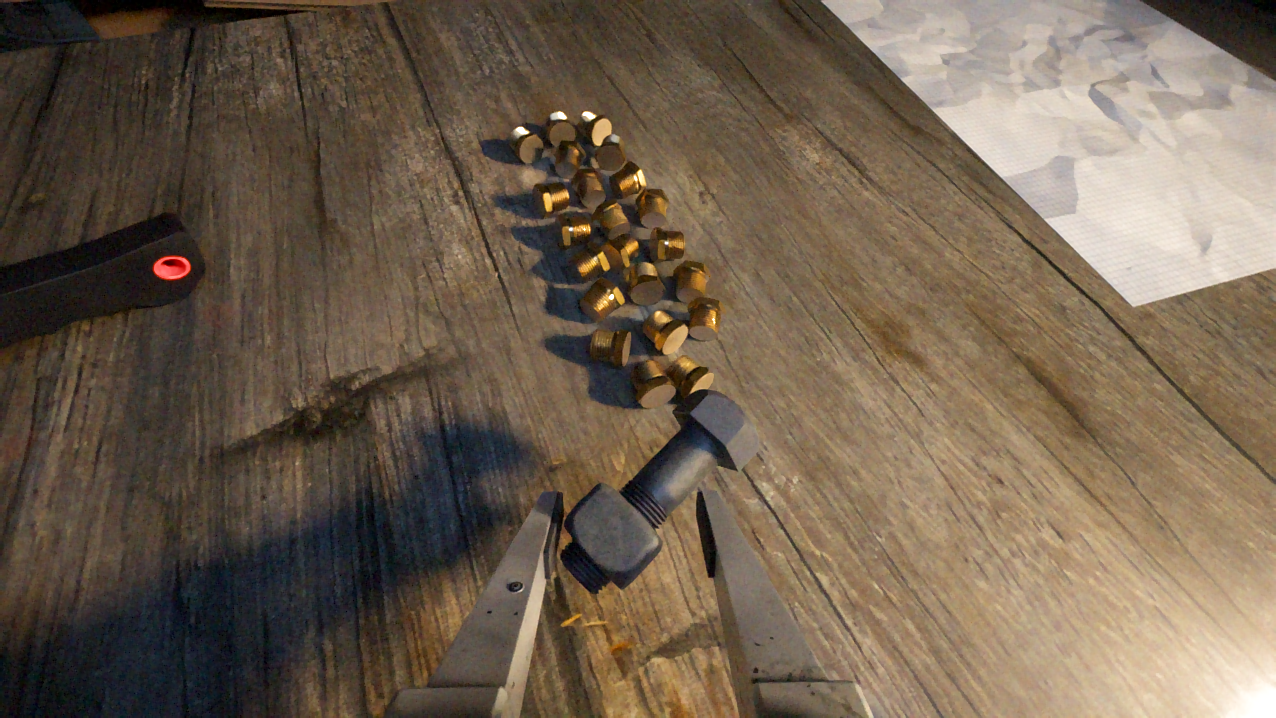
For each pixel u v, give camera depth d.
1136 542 0.240
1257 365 0.304
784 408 0.266
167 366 0.254
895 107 0.427
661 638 0.205
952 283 0.323
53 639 0.191
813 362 0.283
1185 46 0.527
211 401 0.246
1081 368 0.294
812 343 0.290
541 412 0.255
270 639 0.196
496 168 0.351
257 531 0.216
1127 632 0.219
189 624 0.197
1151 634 0.219
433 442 0.243
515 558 0.147
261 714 0.184
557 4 0.482
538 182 0.346
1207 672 0.213
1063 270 0.336
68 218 0.301
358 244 0.306
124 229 0.252
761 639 0.120
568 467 0.241
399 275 0.295
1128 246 0.353
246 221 0.309
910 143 0.401
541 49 0.437
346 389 0.254
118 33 0.656
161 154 0.335
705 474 0.179
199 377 0.252
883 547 0.231
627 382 0.268
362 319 0.277
